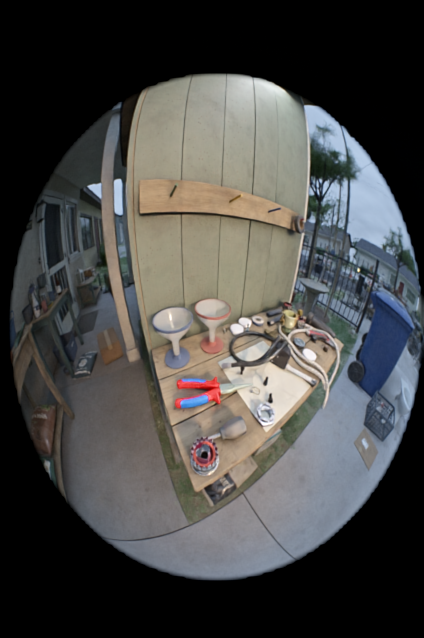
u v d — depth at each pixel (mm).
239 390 364
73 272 2161
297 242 640
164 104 166
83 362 1323
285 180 451
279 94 210
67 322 1767
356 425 953
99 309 2473
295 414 1160
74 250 2226
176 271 409
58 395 743
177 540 454
